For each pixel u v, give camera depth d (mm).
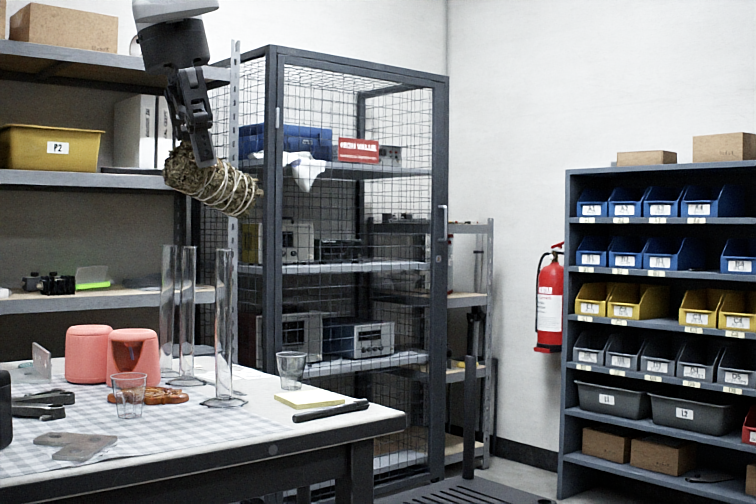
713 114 3003
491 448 3920
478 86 3966
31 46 2308
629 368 3007
